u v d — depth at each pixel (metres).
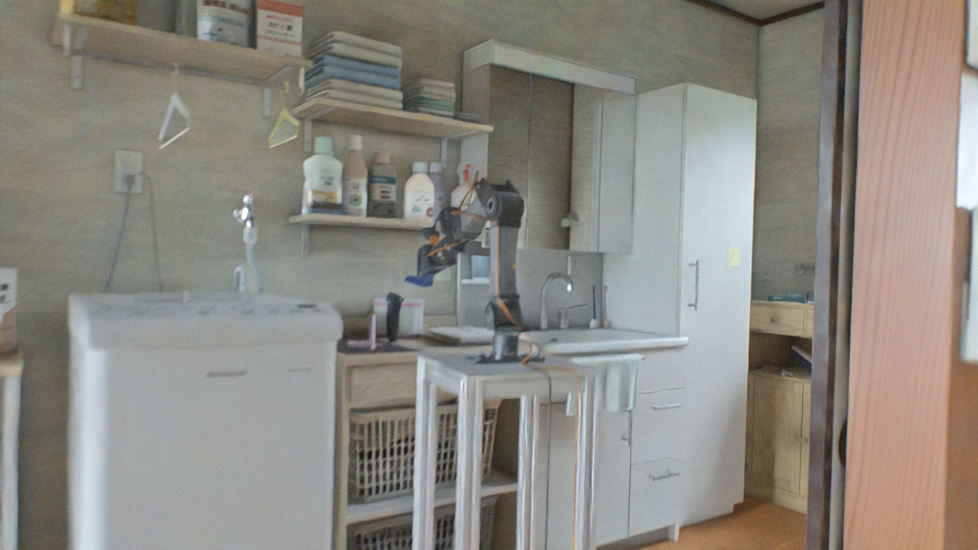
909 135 0.752
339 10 2.380
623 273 3.002
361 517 1.935
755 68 3.707
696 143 2.771
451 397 2.092
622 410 2.489
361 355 1.899
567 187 2.743
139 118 2.040
